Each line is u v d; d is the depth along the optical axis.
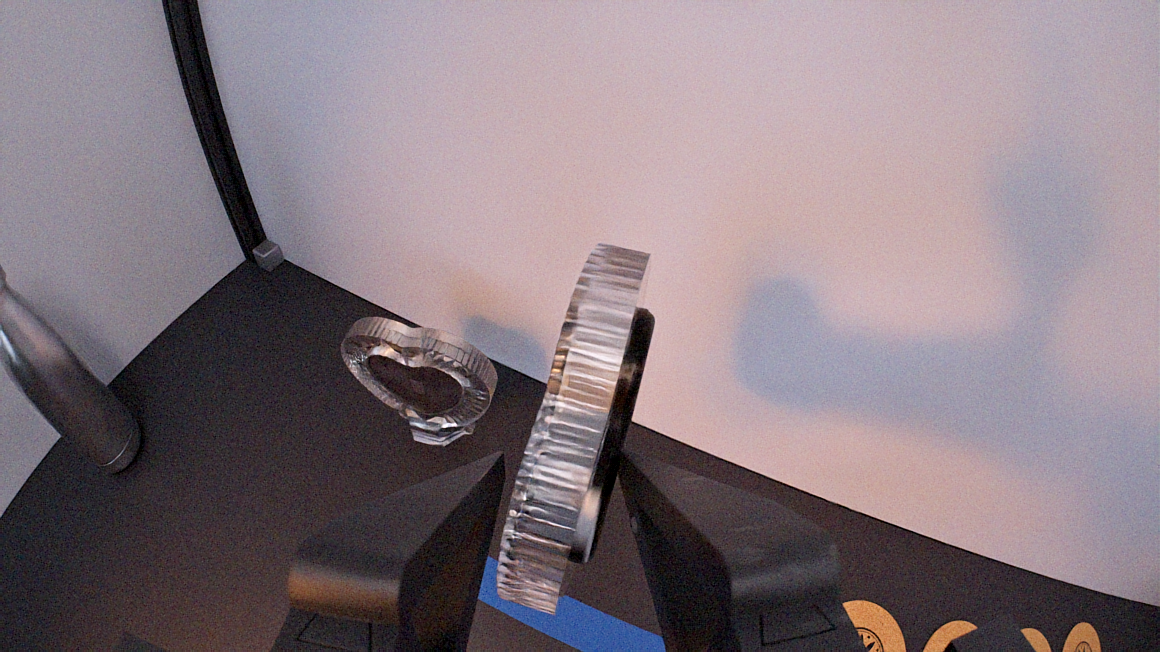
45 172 0.272
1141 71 0.088
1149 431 0.170
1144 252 0.133
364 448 0.405
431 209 0.381
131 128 0.350
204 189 0.471
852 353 0.284
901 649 0.284
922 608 0.308
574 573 0.344
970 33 0.141
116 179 0.356
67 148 0.287
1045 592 0.291
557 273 0.363
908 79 0.171
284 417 0.417
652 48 0.223
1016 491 0.272
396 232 0.422
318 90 0.347
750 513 0.081
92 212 0.340
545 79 0.262
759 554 0.065
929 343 0.249
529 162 0.308
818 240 0.249
